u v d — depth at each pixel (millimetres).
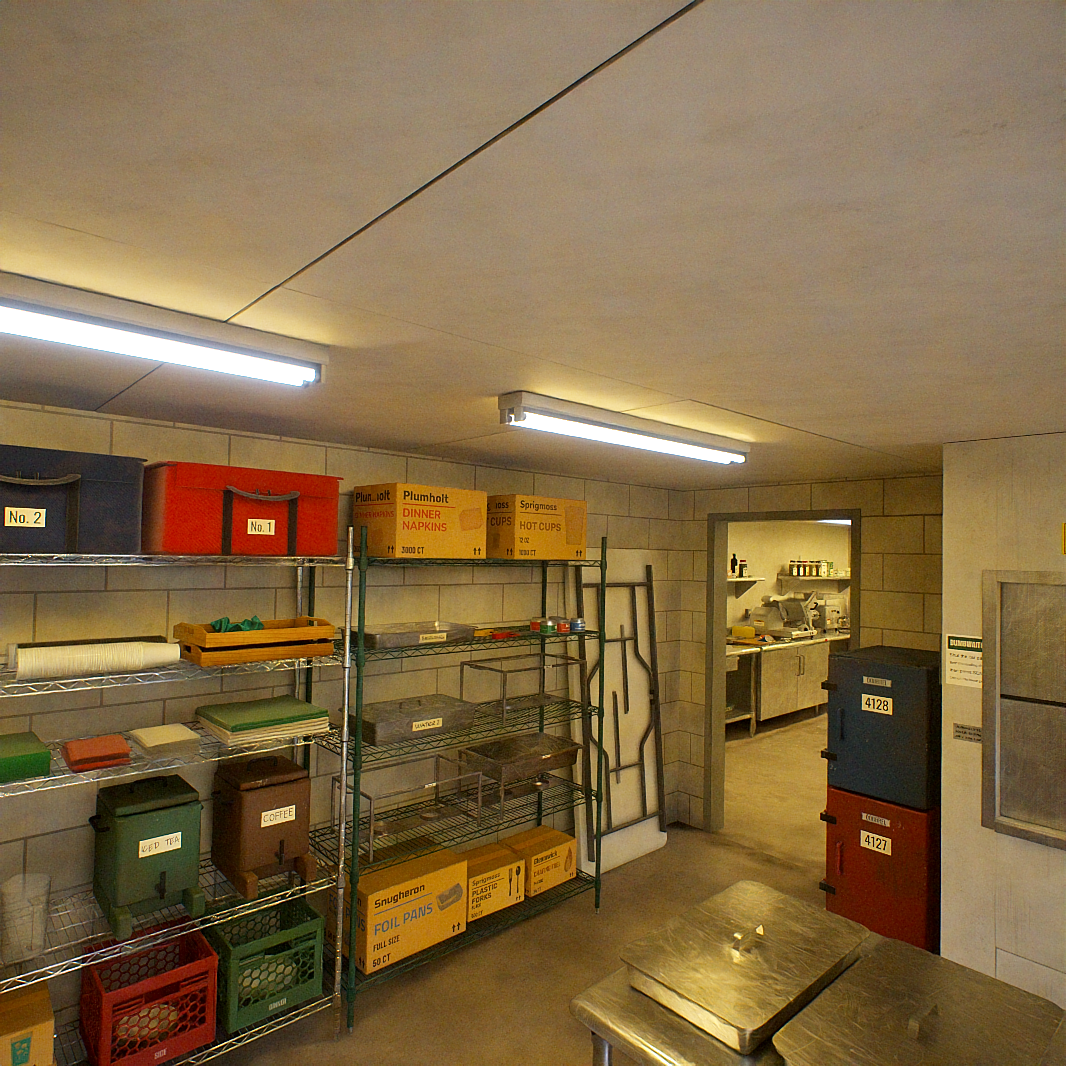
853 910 3136
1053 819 2445
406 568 3279
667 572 4626
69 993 2376
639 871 3928
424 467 3349
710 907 1654
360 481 3121
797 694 7455
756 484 4331
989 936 2529
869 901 3086
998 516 2552
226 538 2276
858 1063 1153
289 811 2485
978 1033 1232
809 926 1578
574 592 3942
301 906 2644
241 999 2413
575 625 3465
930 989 1356
